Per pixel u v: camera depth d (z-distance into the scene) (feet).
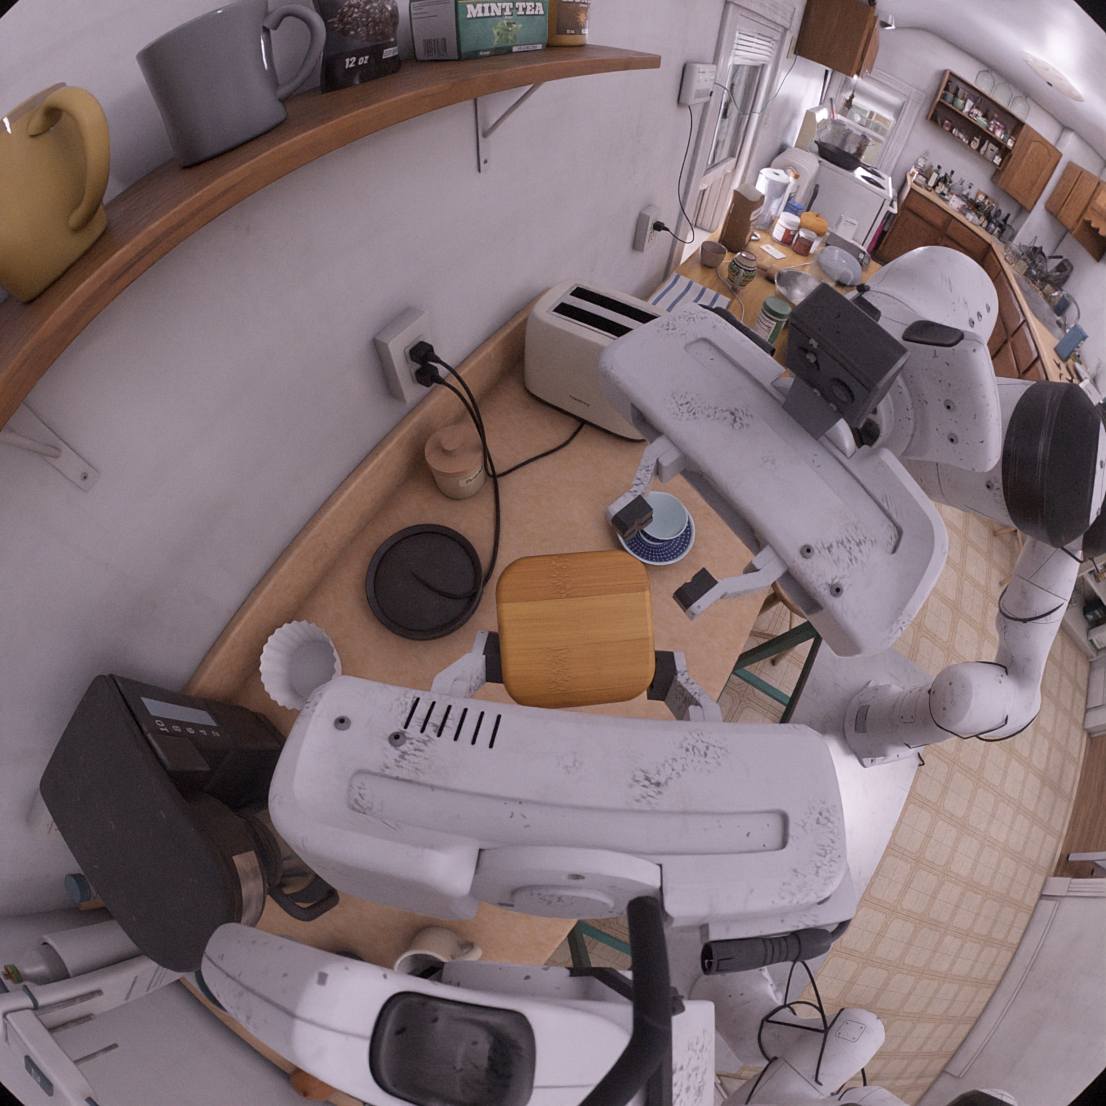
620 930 3.875
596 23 1.274
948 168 6.442
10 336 0.319
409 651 2.134
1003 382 0.572
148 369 0.943
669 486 2.537
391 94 0.579
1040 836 3.695
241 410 1.362
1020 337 4.872
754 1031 1.227
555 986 0.237
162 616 1.418
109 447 0.936
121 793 0.817
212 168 0.464
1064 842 3.494
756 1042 1.166
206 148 0.469
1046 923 2.559
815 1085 0.714
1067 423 0.416
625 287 3.921
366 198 1.250
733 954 0.307
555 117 1.667
